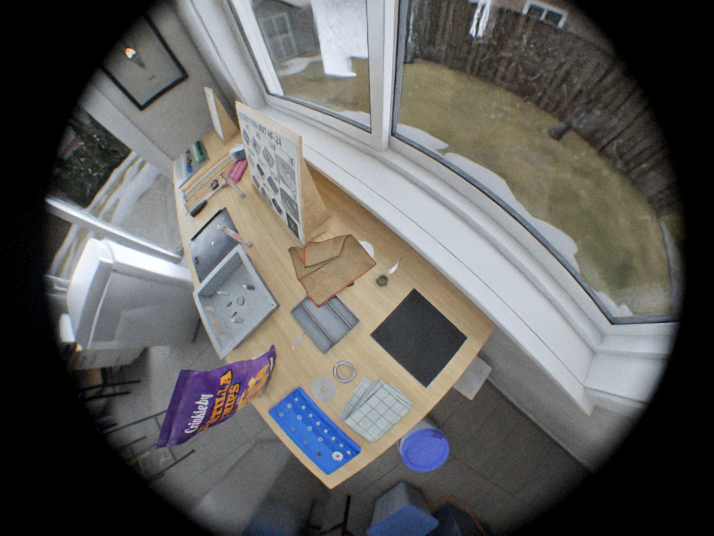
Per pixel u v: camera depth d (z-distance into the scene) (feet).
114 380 2.701
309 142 1.724
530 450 2.098
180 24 1.112
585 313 0.799
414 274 1.471
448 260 1.136
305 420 1.016
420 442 2.198
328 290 1.406
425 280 1.445
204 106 2.656
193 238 1.766
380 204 1.335
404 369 1.183
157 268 2.782
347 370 1.204
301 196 1.062
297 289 1.475
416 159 1.351
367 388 1.128
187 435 0.427
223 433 2.713
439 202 1.318
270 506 1.092
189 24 1.042
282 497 1.354
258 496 1.157
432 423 2.618
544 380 1.096
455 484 2.073
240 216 1.837
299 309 1.395
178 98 2.090
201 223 1.864
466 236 1.195
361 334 1.310
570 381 0.686
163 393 2.971
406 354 1.220
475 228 1.205
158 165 2.781
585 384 0.628
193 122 2.704
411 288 1.427
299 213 1.228
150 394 2.877
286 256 1.601
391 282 1.457
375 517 1.576
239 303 1.431
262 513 0.924
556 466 1.649
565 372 0.723
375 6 0.469
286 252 1.617
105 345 1.362
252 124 1.091
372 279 1.477
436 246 1.180
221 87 2.545
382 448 0.927
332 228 1.684
